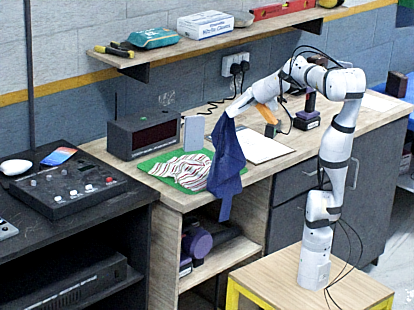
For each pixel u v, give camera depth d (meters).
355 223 3.720
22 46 2.752
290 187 3.192
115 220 2.849
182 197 2.761
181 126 3.300
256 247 3.220
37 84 2.854
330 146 2.317
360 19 4.270
